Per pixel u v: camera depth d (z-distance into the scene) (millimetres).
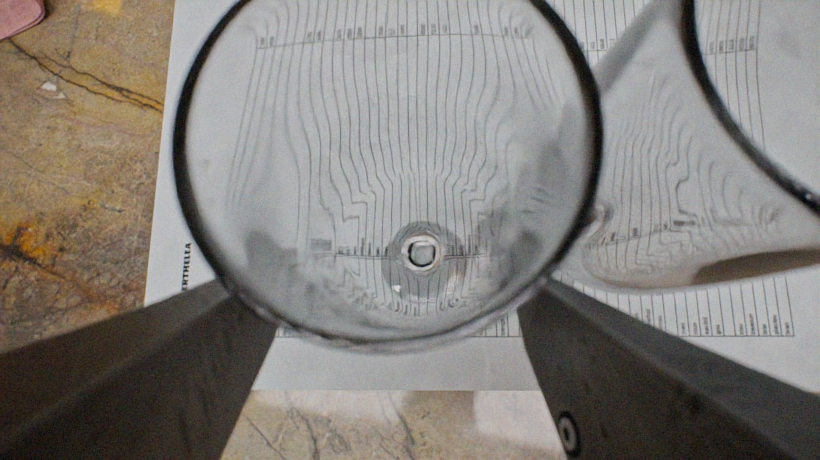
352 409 254
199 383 70
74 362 52
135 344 57
